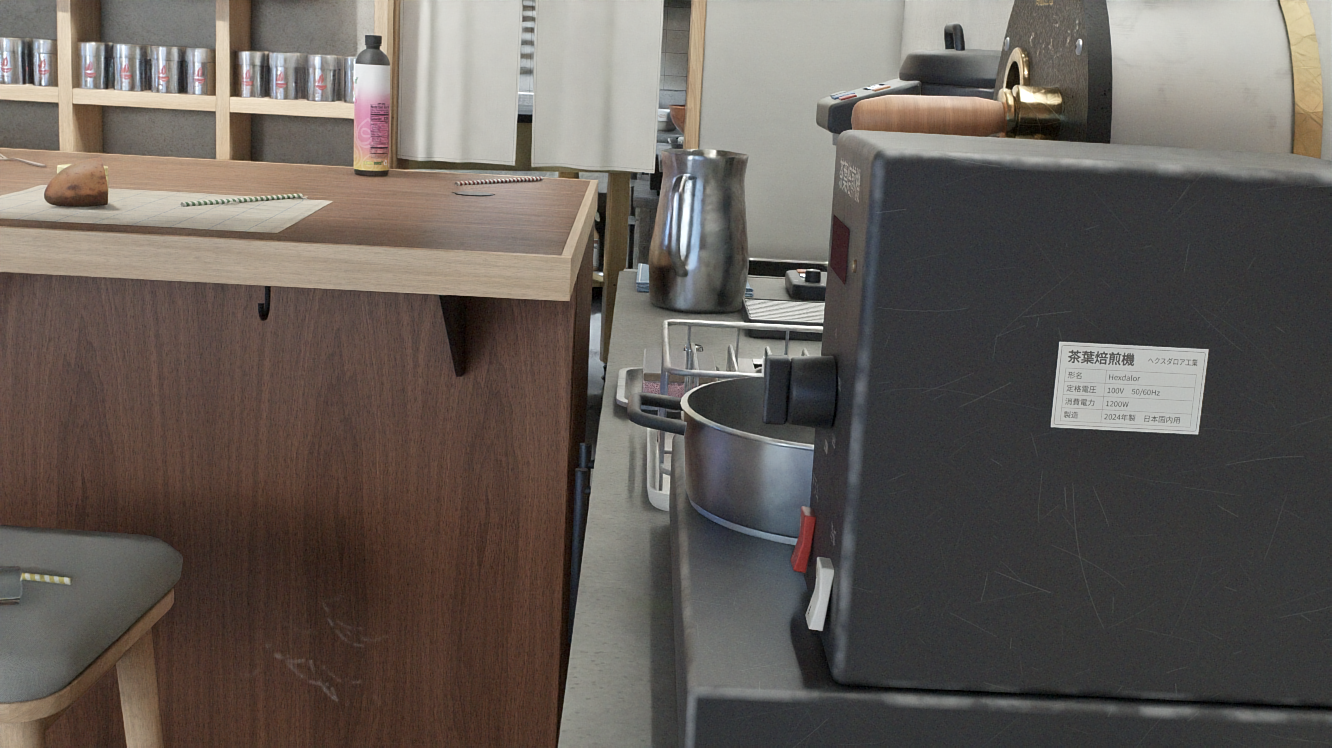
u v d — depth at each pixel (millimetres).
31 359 1985
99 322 1977
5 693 1299
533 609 2061
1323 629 674
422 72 3765
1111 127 799
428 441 2014
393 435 2012
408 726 2090
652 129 3814
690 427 910
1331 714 680
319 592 2051
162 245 1713
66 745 2087
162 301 1973
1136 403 653
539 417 2010
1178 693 679
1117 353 648
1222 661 676
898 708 673
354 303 1977
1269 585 670
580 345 2217
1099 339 648
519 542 2042
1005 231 638
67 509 2024
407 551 2042
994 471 658
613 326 1842
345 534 2037
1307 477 661
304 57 3758
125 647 1466
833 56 3781
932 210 636
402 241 1775
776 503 862
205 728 2086
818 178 3838
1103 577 668
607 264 5348
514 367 1997
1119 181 635
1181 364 650
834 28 3768
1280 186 636
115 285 1968
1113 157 654
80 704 2076
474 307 1981
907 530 662
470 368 1996
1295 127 800
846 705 672
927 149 638
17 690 1301
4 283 1965
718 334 1829
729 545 859
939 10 3297
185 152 3904
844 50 3778
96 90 3667
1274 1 829
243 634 2061
